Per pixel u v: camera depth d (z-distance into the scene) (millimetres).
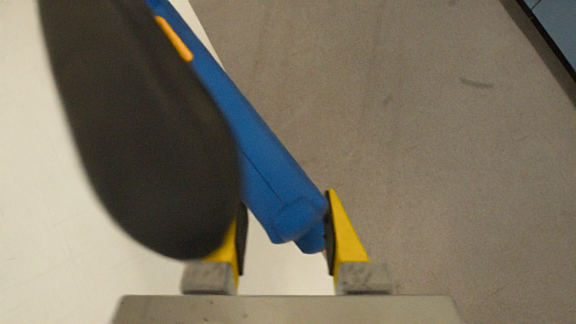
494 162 1184
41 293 257
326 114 1224
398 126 1212
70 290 257
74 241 264
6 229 267
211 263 128
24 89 288
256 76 1255
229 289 123
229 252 137
